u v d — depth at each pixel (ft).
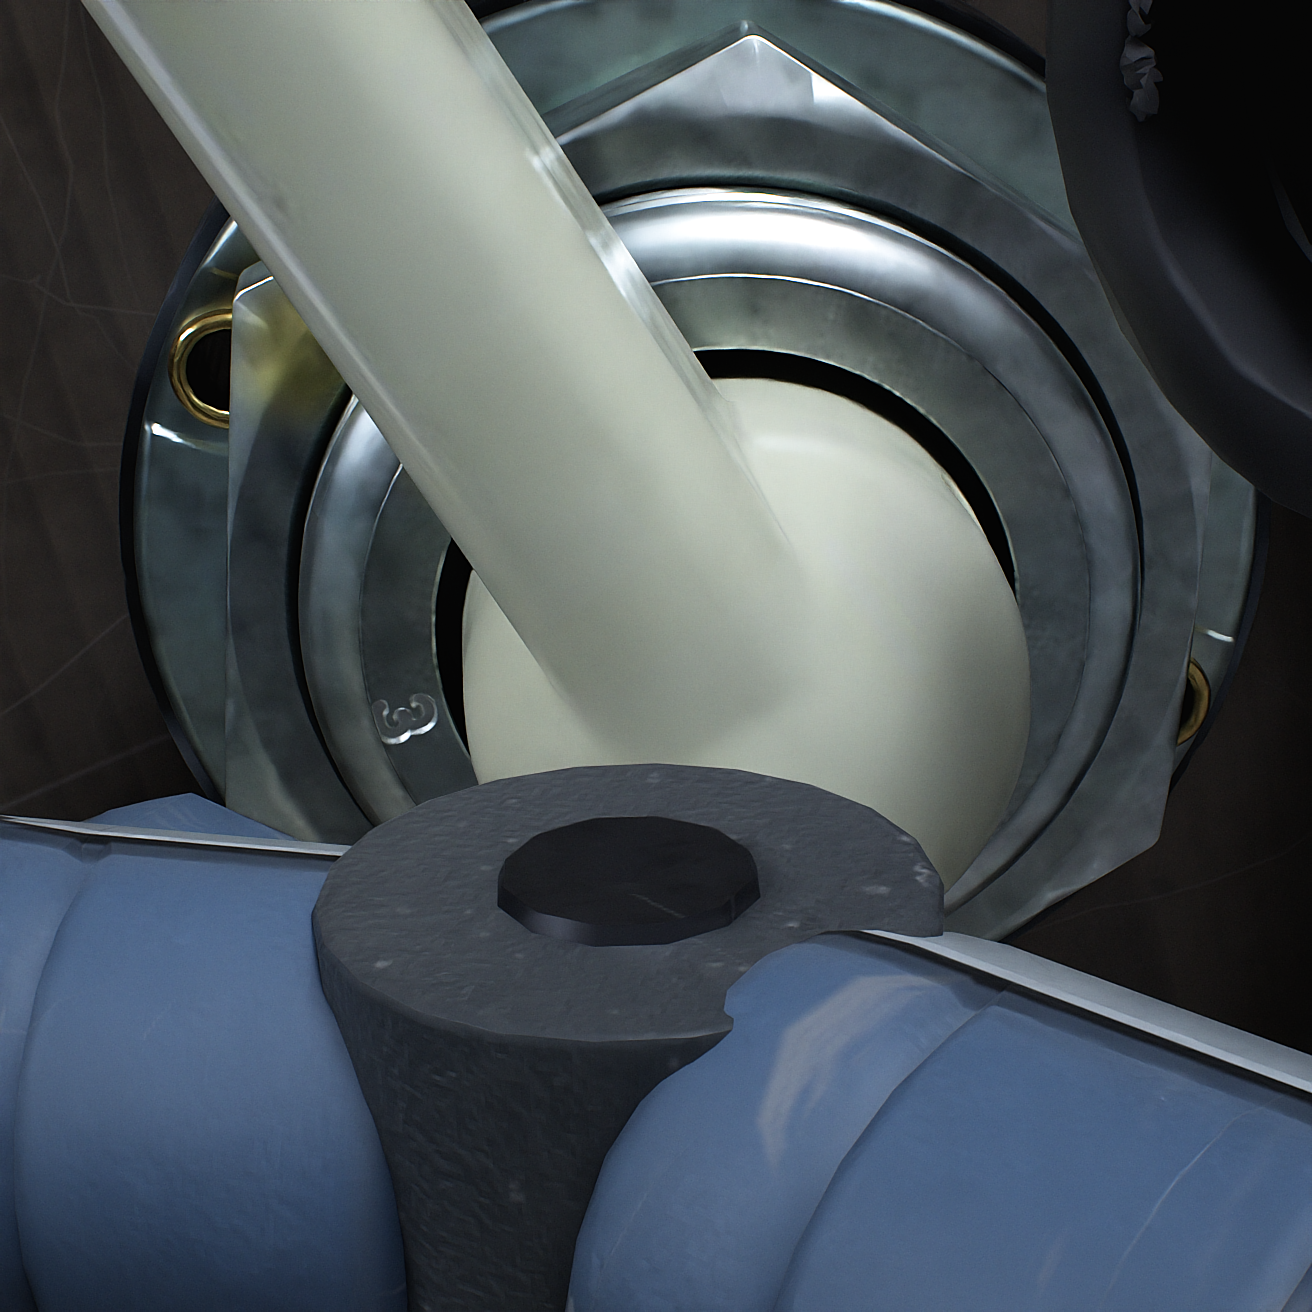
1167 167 0.375
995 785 0.463
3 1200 0.265
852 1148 0.235
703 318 0.483
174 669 0.545
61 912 0.273
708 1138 0.239
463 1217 0.254
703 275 0.481
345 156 0.387
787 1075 0.239
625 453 0.415
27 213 0.610
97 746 0.652
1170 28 0.372
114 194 0.610
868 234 0.485
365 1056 0.256
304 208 0.390
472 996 0.250
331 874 0.272
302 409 0.501
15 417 0.625
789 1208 0.234
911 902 0.264
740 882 0.264
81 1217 0.262
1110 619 0.508
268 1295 0.261
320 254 0.394
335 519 0.494
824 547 0.446
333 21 0.379
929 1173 0.228
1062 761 0.516
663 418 0.420
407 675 0.501
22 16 0.596
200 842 0.282
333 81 0.382
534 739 0.454
